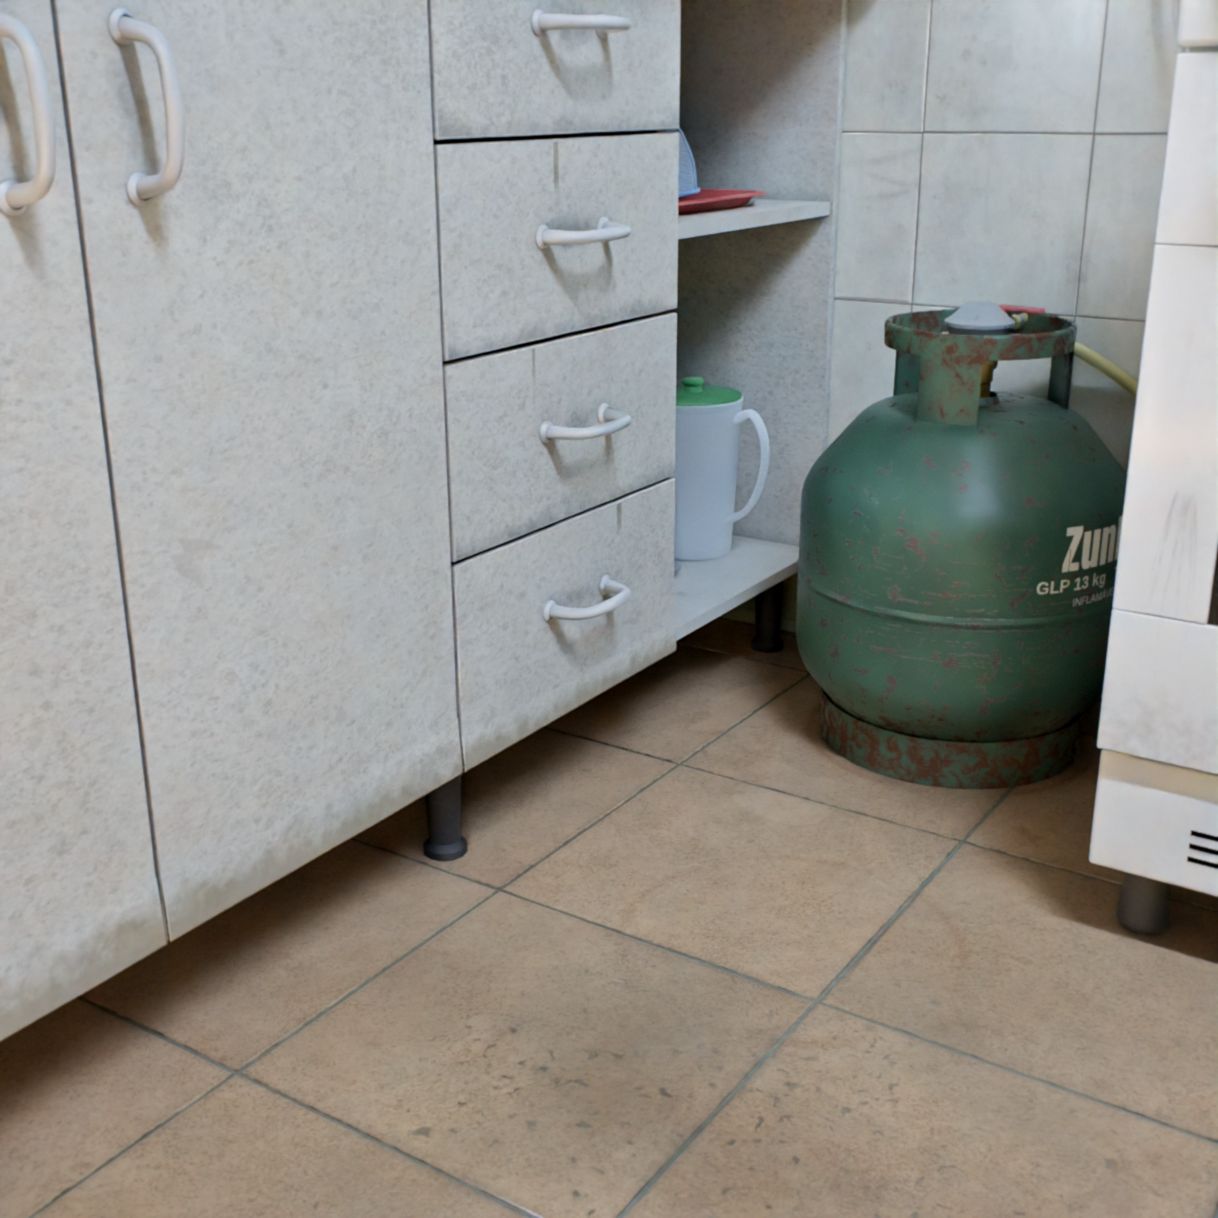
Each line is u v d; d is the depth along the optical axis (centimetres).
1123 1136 107.0
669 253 149.4
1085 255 169.5
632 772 164.2
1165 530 115.4
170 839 107.4
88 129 91.4
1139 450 114.8
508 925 134.2
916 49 173.6
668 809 155.6
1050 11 164.4
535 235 130.4
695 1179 103.0
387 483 120.1
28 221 89.1
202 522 104.5
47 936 99.8
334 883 141.5
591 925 134.1
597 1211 100.0
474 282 124.7
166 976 126.9
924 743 159.0
